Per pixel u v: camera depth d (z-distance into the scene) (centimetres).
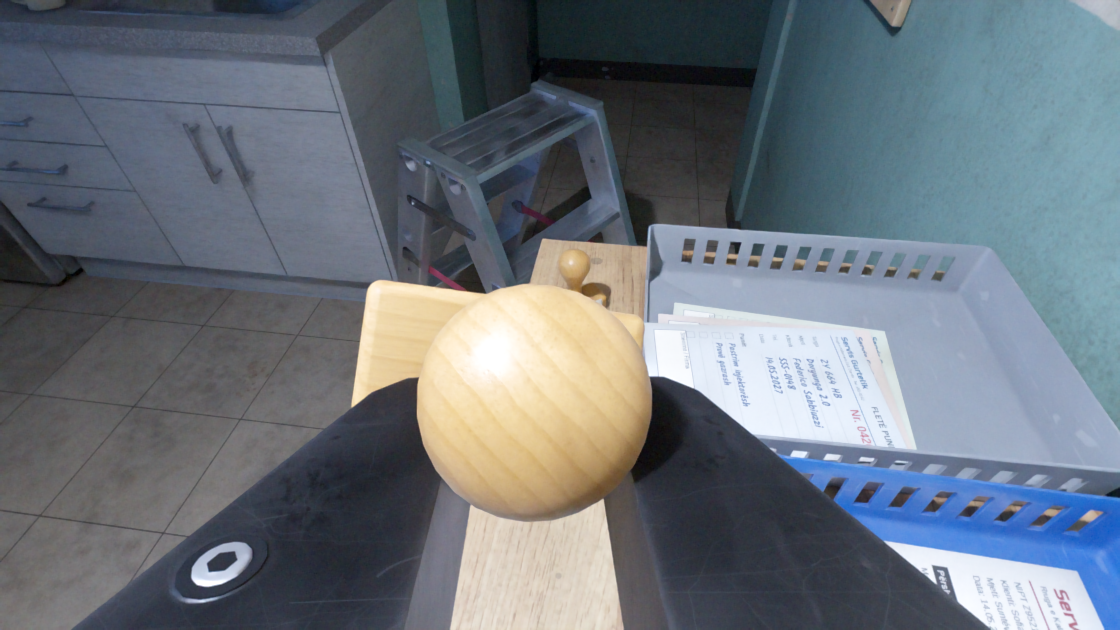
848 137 104.8
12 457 146.1
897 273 58.1
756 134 181.2
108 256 181.0
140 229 170.2
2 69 137.1
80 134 147.9
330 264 170.1
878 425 46.4
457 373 6.3
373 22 141.0
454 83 182.3
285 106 134.0
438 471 6.7
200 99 135.7
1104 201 46.0
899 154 83.4
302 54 120.2
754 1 289.3
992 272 54.1
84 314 184.7
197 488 139.8
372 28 140.8
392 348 11.3
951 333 54.8
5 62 135.6
